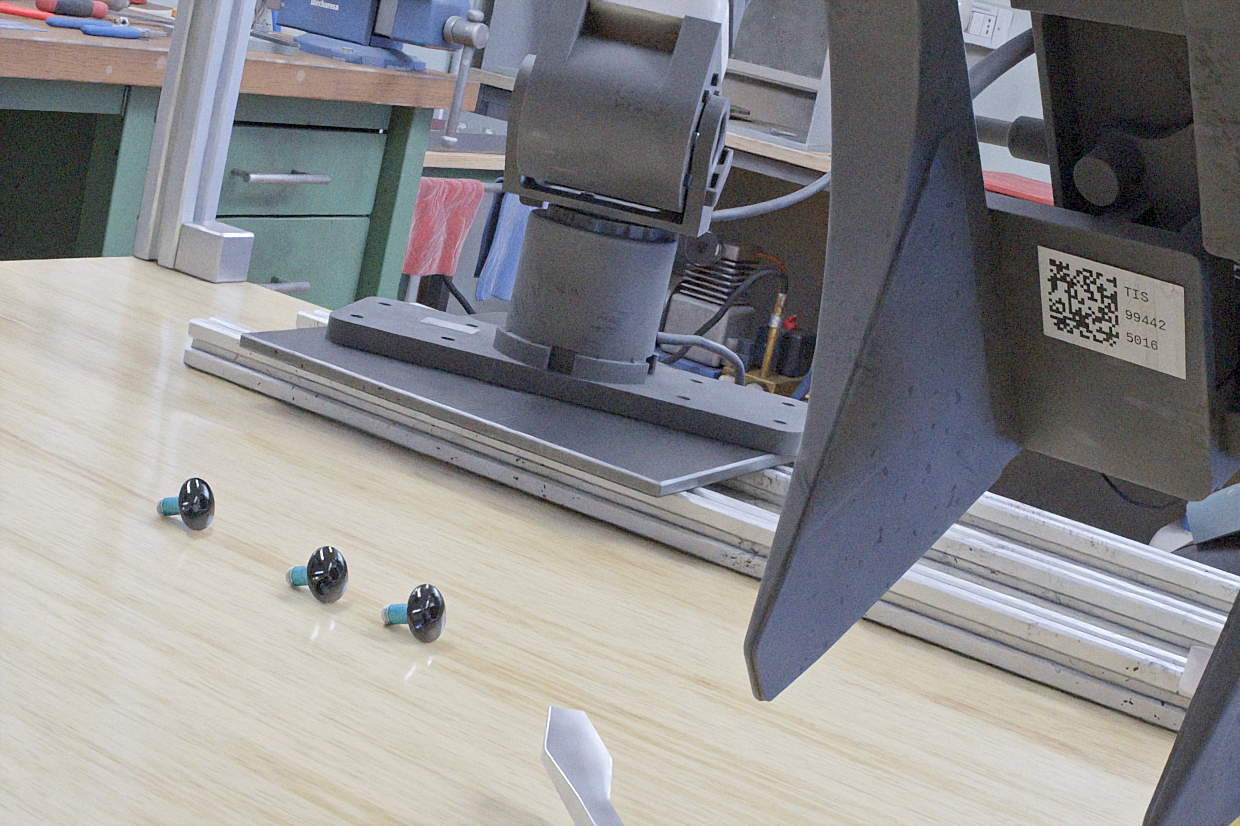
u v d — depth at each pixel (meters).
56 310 0.838
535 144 0.727
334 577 0.551
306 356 0.737
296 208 2.320
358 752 0.453
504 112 3.778
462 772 0.455
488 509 0.680
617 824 0.409
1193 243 0.295
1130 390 0.317
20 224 2.140
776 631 0.297
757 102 3.743
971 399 0.324
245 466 0.666
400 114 2.426
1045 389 0.332
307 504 0.639
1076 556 0.755
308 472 0.676
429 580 0.590
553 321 0.756
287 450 0.698
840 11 0.301
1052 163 0.319
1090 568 0.749
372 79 2.242
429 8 2.242
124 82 1.893
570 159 0.728
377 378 0.725
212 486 0.635
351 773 0.441
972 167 0.310
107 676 0.463
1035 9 0.297
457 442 0.727
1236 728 0.247
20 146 2.130
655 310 0.769
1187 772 0.243
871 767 0.513
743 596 0.643
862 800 0.489
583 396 0.755
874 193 0.301
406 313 0.811
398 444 0.738
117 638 0.488
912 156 0.296
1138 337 0.309
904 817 0.483
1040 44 0.307
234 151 2.189
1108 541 0.747
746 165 3.325
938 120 0.300
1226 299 0.304
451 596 0.580
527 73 0.736
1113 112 0.313
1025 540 0.765
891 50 0.296
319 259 2.391
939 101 0.299
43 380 0.719
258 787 0.422
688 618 0.607
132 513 0.589
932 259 0.305
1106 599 0.673
